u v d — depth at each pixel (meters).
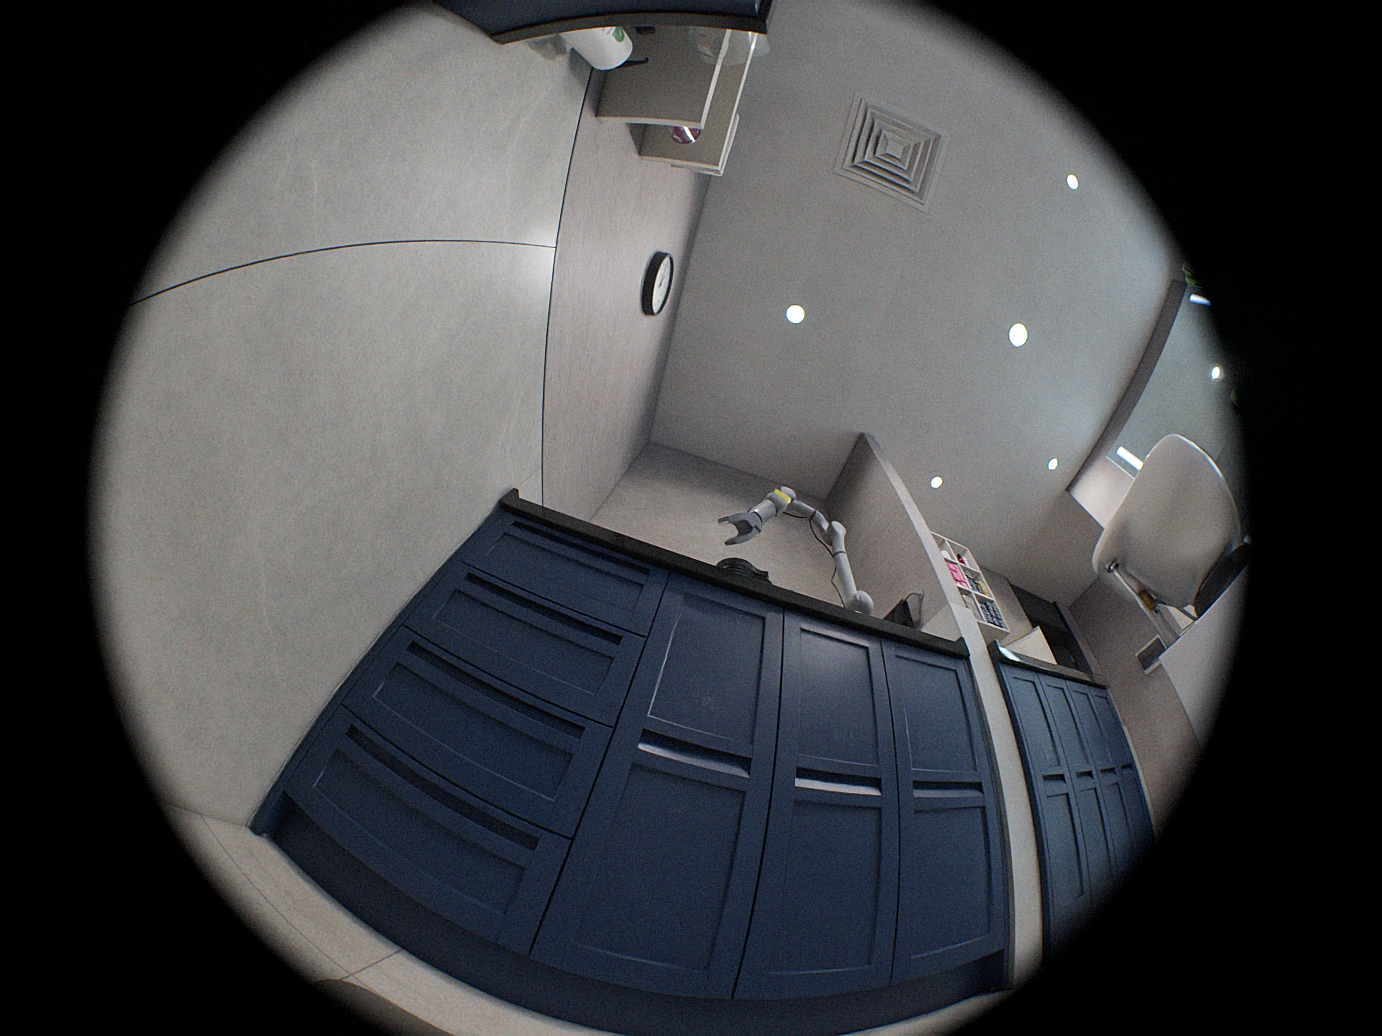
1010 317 1.283
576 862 0.326
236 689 0.200
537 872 0.302
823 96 0.890
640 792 0.429
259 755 0.217
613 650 0.604
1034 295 1.130
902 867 0.339
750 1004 0.195
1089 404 1.291
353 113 0.113
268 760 0.231
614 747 0.471
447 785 0.356
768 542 1.918
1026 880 0.247
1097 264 0.772
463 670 0.500
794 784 0.463
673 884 0.327
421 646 0.507
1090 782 0.373
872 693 0.628
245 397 0.182
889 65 0.621
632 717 0.515
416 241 0.313
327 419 0.301
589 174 0.569
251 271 0.130
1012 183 0.792
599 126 0.484
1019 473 1.799
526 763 0.423
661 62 0.345
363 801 0.290
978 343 1.464
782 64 0.808
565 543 0.798
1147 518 0.338
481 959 0.199
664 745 0.499
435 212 0.305
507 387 0.682
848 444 2.138
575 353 0.945
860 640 0.733
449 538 0.654
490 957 0.206
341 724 0.352
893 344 1.674
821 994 0.182
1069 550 1.926
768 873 0.345
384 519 0.457
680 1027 0.164
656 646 0.630
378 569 0.466
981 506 2.053
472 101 0.220
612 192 0.695
